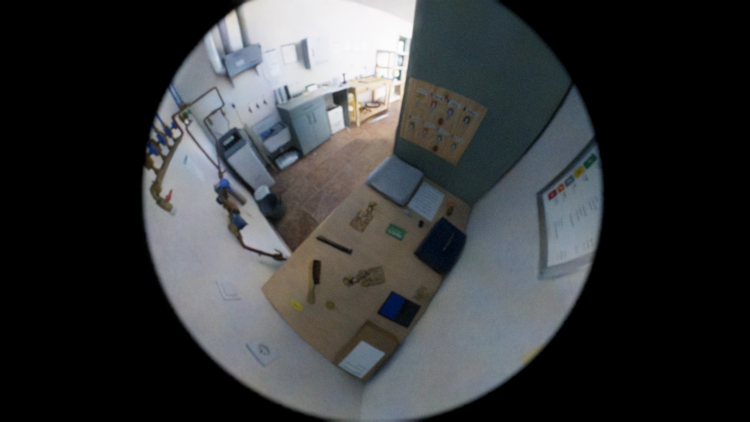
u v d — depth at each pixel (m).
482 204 0.566
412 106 0.526
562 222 0.106
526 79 0.171
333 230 0.601
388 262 0.534
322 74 1.763
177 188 0.230
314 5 0.706
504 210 0.357
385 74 2.907
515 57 0.149
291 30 0.857
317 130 1.995
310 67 1.415
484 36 0.165
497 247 0.298
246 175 1.331
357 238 0.587
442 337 0.227
